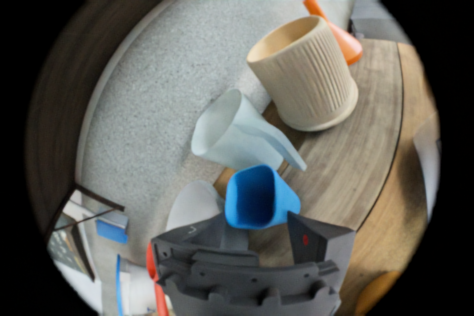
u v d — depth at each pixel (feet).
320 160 0.552
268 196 0.609
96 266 0.803
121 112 0.617
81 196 0.584
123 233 0.742
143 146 0.774
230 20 0.646
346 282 0.183
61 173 0.314
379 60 0.332
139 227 0.986
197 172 1.052
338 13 0.938
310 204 0.498
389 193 0.229
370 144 0.365
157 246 0.173
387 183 0.251
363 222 0.281
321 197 0.473
